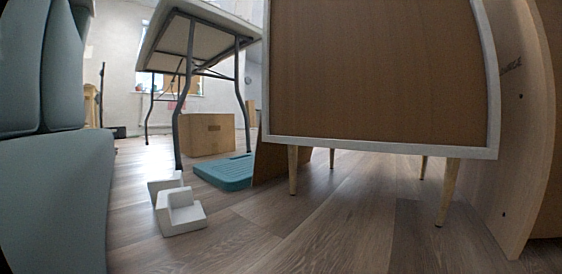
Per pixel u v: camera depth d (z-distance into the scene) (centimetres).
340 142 27.1
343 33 25.9
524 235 7.2
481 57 13.5
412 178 46.2
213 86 324.7
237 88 79.8
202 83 308.6
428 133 19.6
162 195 25.0
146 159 70.9
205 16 60.4
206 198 37.2
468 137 15.9
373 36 22.9
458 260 12.8
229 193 41.1
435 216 24.4
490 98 13.1
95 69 143.9
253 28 76.2
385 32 21.6
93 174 15.5
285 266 18.2
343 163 70.6
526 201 8.5
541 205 6.3
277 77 35.5
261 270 17.3
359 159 76.5
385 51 22.2
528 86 9.2
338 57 27.0
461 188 31.0
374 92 24.0
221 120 94.0
